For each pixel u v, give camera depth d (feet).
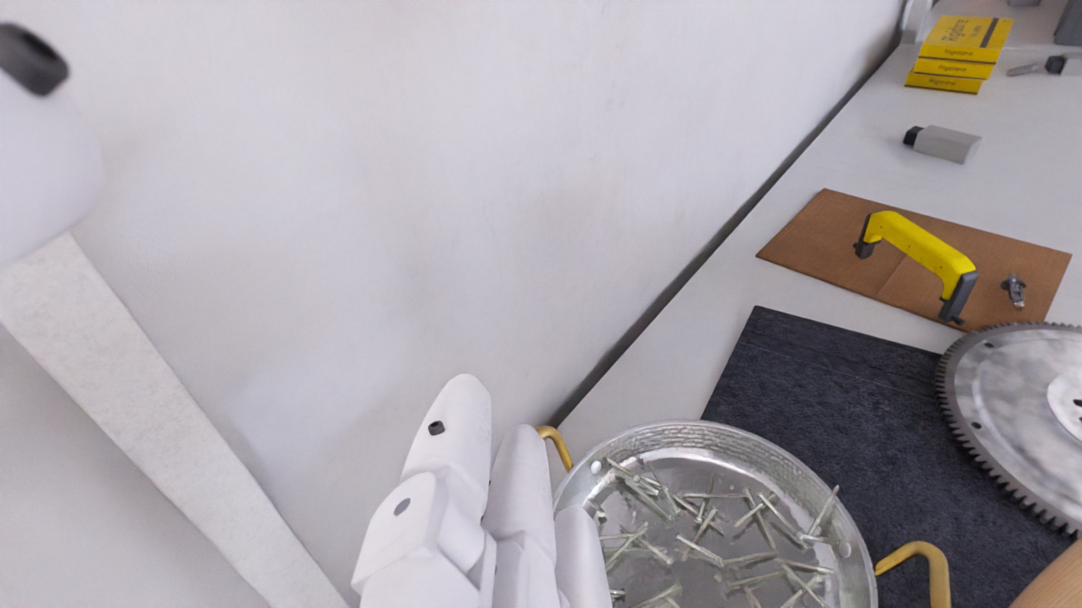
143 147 0.767
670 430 1.722
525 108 1.339
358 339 1.181
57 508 0.838
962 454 1.655
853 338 2.043
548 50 1.333
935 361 1.924
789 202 2.783
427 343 1.353
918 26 4.122
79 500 0.858
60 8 0.656
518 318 1.622
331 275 1.074
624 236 1.962
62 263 0.604
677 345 2.130
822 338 2.059
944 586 1.221
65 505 0.845
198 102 0.800
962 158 2.856
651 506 1.630
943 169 2.859
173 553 1.014
